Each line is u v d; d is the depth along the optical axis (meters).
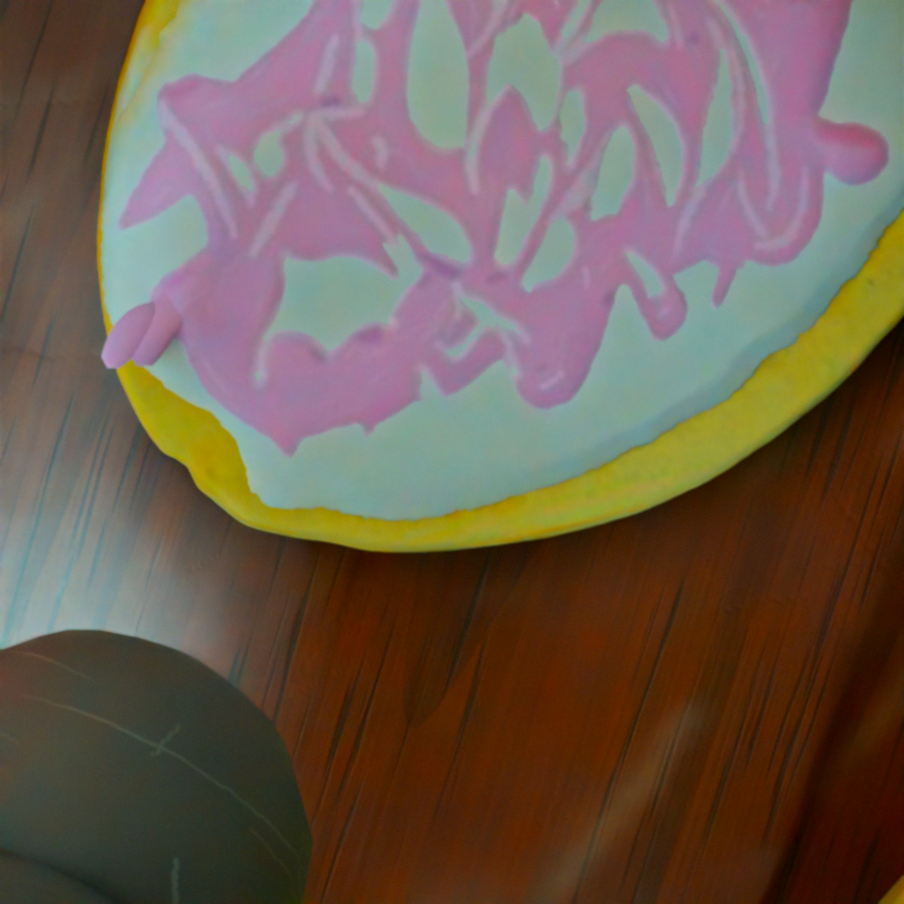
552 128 0.171
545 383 0.173
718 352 0.174
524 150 0.171
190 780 0.070
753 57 0.172
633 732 0.185
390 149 0.170
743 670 0.185
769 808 0.187
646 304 0.173
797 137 0.173
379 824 0.184
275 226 0.170
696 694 0.185
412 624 0.183
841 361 0.176
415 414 0.173
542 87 0.171
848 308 0.176
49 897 0.066
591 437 0.174
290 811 0.074
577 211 0.172
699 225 0.173
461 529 0.176
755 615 0.185
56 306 0.178
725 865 0.187
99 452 0.179
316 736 0.183
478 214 0.171
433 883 0.185
